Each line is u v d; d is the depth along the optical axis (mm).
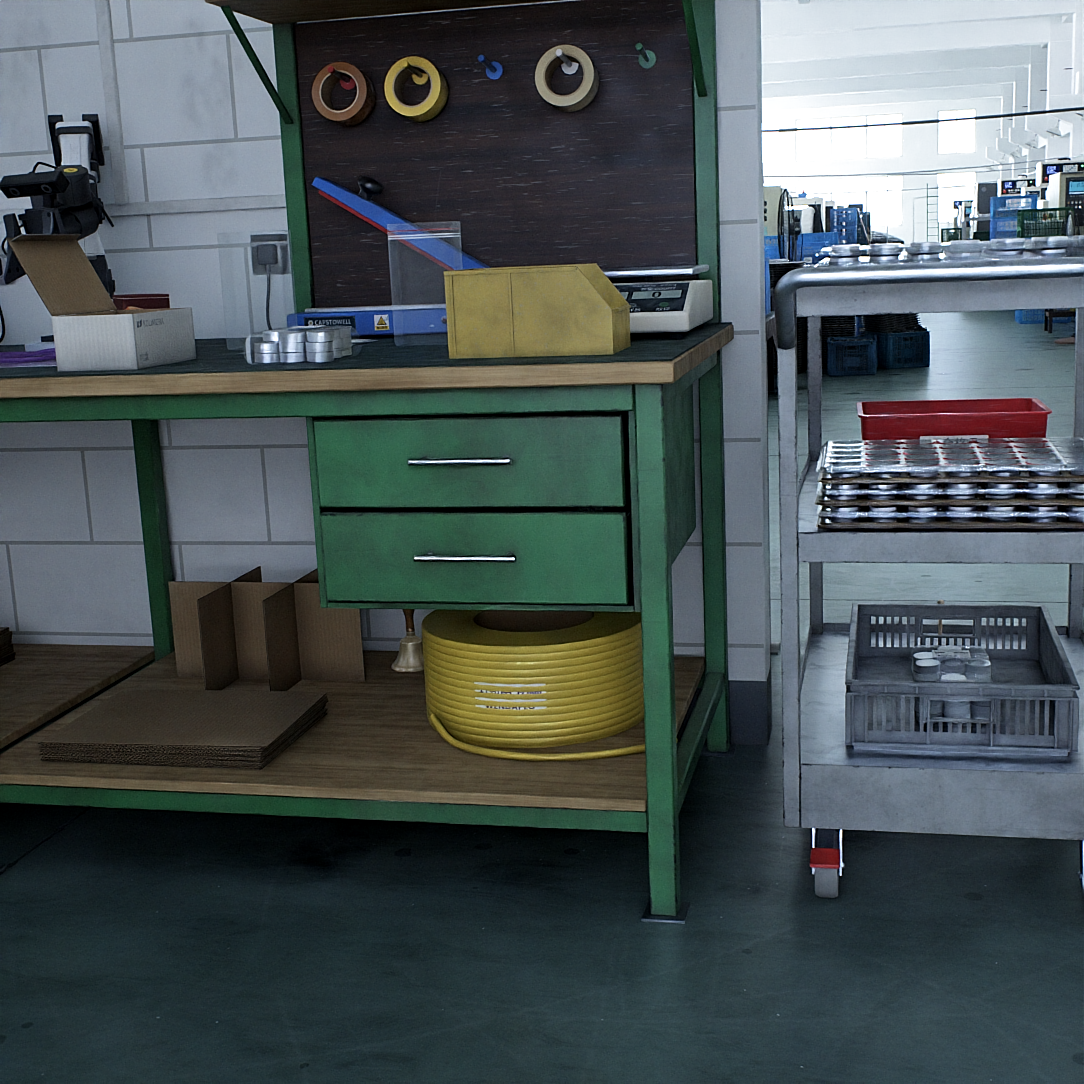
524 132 2704
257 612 2806
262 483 3004
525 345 2112
